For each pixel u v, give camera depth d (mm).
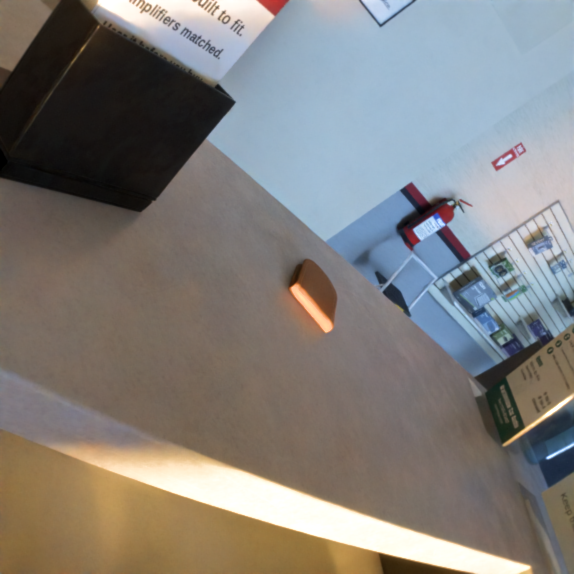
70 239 281
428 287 4056
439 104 3358
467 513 529
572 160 3759
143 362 278
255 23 306
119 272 301
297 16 2959
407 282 4436
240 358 353
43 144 260
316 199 3765
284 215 560
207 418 294
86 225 298
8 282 232
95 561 502
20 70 255
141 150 306
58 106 249
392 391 538
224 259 407
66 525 500
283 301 449
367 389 491
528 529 684
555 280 4683
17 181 268
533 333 4909
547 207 4047
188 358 310
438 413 621
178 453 266
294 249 531
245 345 366
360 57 3139
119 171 308
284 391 374
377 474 417
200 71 310
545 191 3943
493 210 4011
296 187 3694
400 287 4466
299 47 3080
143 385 269
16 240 249
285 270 486
